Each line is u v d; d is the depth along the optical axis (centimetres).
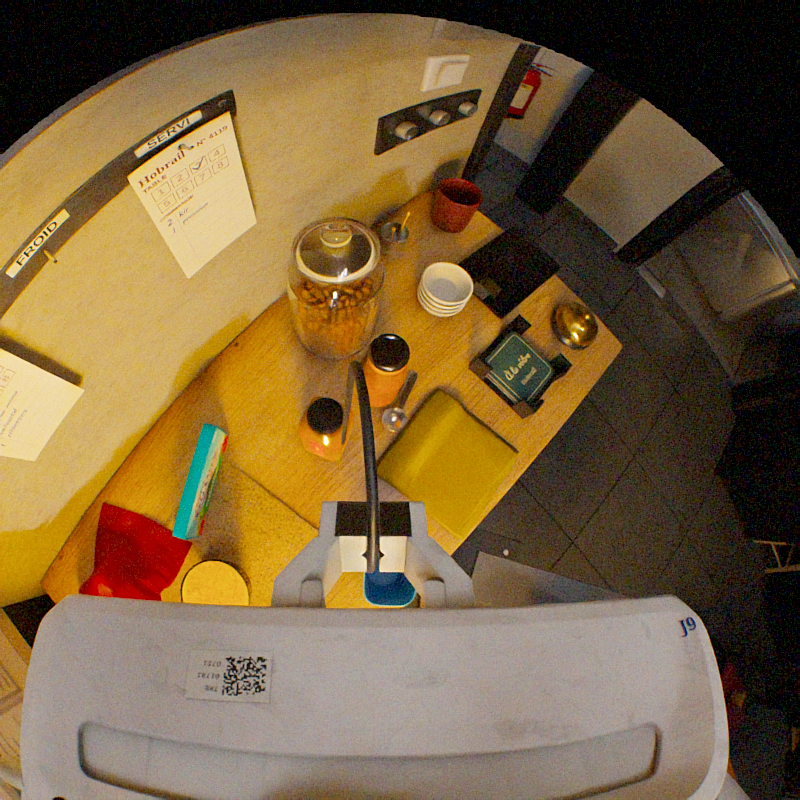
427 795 8.3
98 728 9.1
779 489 117.1
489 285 63.4
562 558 158.8
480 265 64.0
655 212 111.1
